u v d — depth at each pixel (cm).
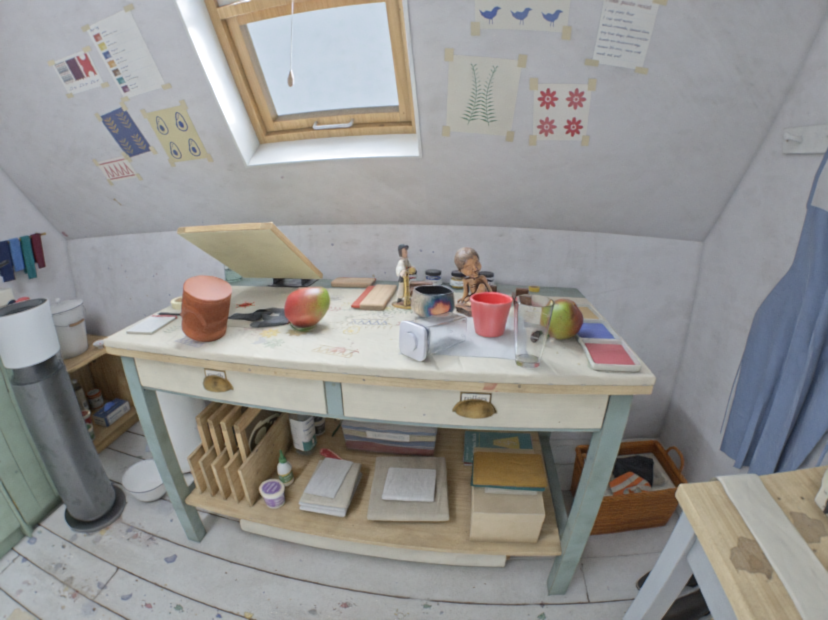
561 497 130.0
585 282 152.7
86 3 75.0
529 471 117.7
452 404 90.3
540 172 125.9
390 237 157.9
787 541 40.7
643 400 164.9
